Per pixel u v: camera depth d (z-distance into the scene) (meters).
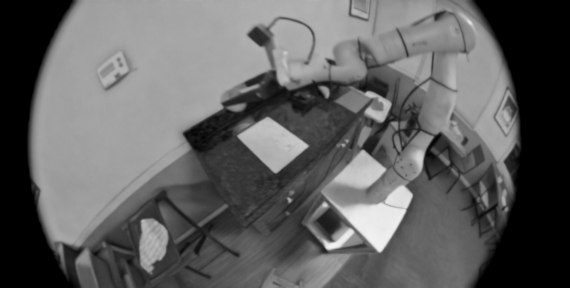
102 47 0.180
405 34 0.158
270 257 1.062
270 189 0.558
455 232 0.675
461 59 0.541
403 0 0.769
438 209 1.008
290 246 1.121
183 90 0.546
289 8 0.611
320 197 0.650
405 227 1.030
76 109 0.181
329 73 0.294
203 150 0.702
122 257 0.577
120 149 0.426
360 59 0.258
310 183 0.958
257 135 0.747
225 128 0.796
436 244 0.737
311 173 0.804
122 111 0.374
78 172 0.242
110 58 0.225
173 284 0.684
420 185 1.297
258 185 0.571
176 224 0.961
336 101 0.913
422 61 1.132
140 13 0.221
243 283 0.898
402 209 0.496
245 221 0.484
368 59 1.850
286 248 1.111
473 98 0.592
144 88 0.409
